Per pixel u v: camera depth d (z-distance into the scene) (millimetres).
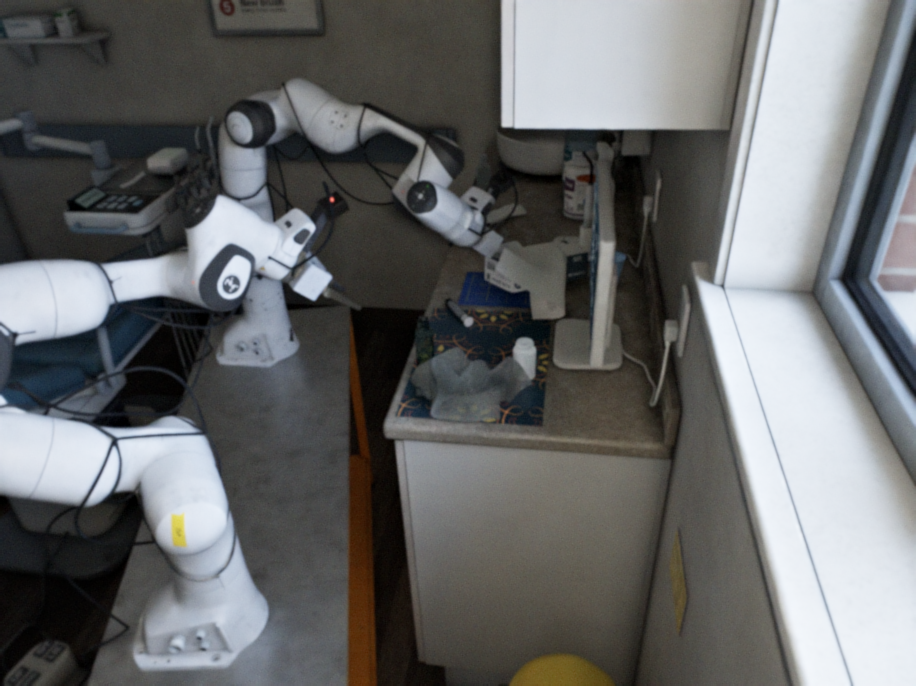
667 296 1564
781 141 885
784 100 859
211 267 1125
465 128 2893
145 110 3065
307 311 2155
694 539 1120
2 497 2592
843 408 773
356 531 2195
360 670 1808
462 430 1404
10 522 2446
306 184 3138
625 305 1781
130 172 2485
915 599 571
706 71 985
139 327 2366
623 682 1781
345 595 1290
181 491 982
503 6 981
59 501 949
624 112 1032
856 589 581
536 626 1713
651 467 1387
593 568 1570
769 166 904
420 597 1721
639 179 2254
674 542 1281
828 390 801
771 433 746
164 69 2953
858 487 675
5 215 3438
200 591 1129
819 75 838
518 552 1580
